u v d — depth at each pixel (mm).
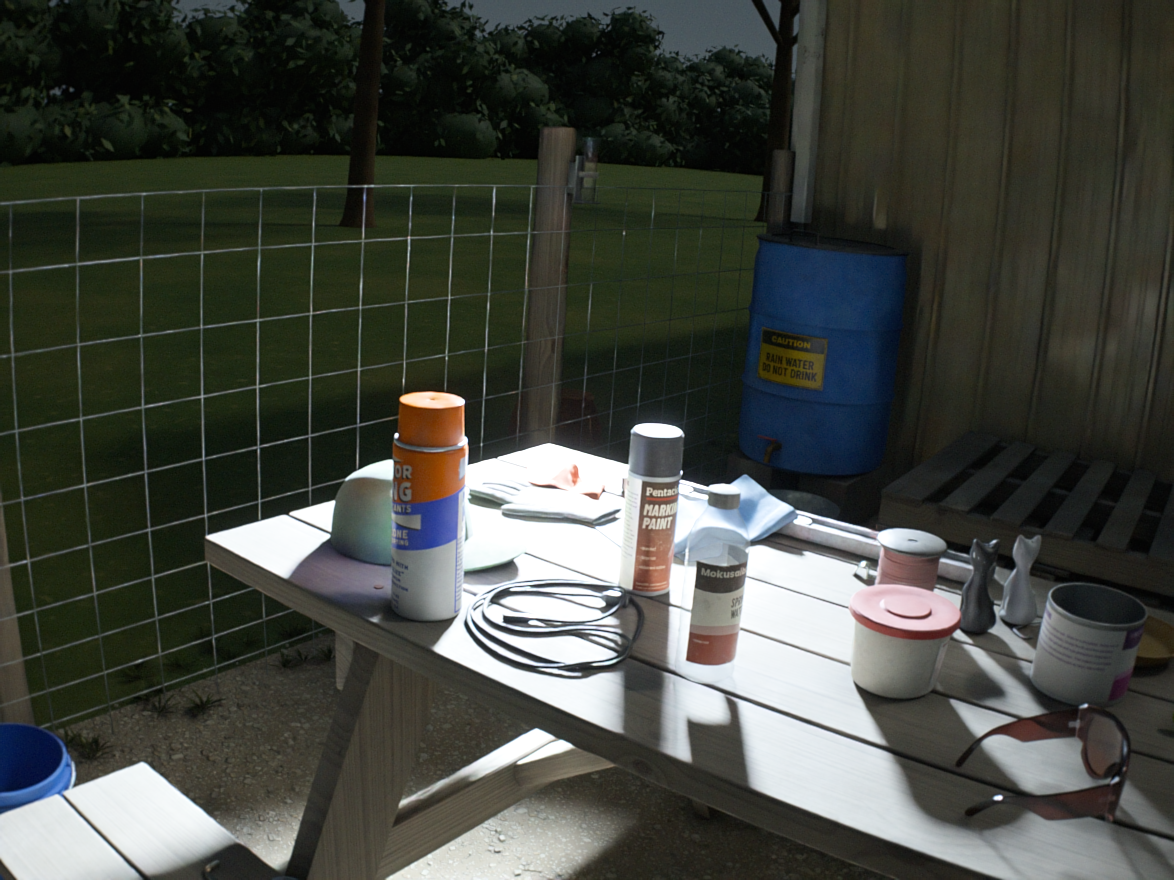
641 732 997
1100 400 3706
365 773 1240
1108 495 3531
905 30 3911
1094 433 3739
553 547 1453
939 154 3947
